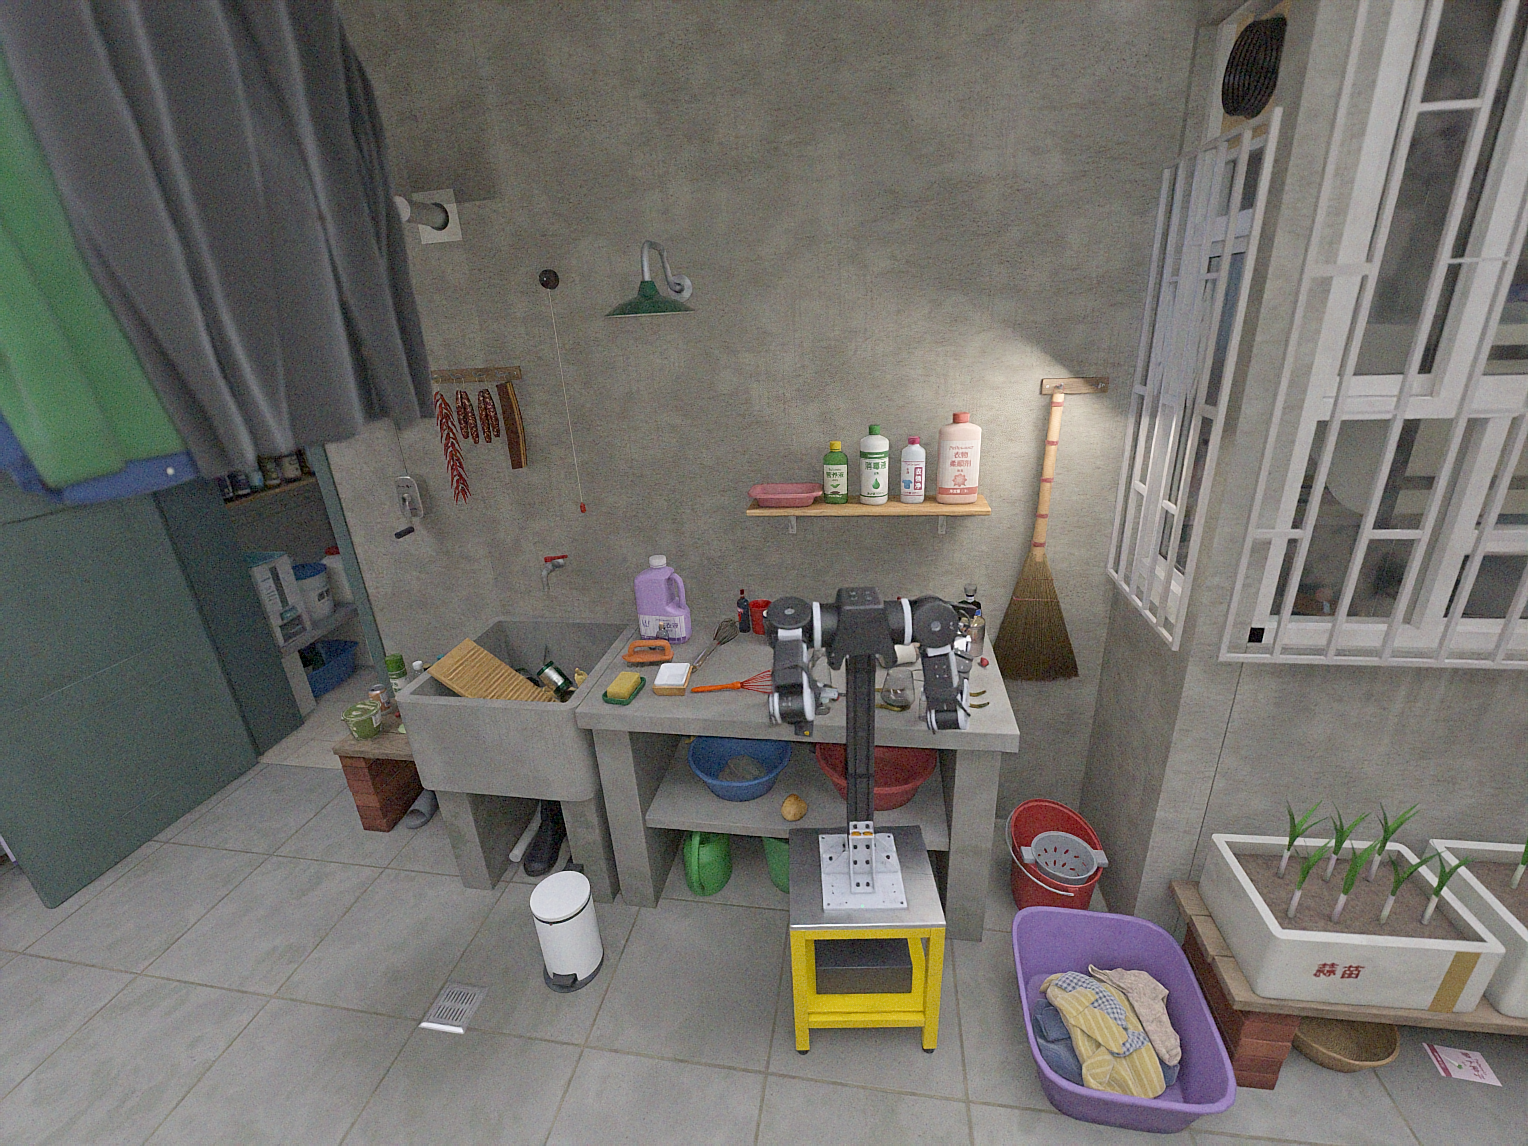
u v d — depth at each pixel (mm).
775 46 1688
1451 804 1581
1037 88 1631
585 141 1844
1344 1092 1545
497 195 1936
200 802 2763
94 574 2372
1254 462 1373
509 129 1864
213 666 2808
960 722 1410
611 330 2029
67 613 2294
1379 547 1489
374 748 2392
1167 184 1630
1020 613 2084
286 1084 1694
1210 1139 1477
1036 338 1843
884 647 1389
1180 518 1542
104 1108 1650
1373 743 1556
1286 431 1341
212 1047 1792
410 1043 1783
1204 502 1426
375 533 2451
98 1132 1597
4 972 2034
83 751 2348
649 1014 1831
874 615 1362
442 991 1920
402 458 2314
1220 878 1609
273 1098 1662
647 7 1701
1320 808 1642
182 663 2686
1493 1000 1392
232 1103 1654
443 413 2224
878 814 2004
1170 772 1674
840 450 1959
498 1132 1572
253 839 2555
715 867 2175
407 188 1970
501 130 1868
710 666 2044
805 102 1724
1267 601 1494
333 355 935
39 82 603
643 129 1809
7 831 2138
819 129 1741
